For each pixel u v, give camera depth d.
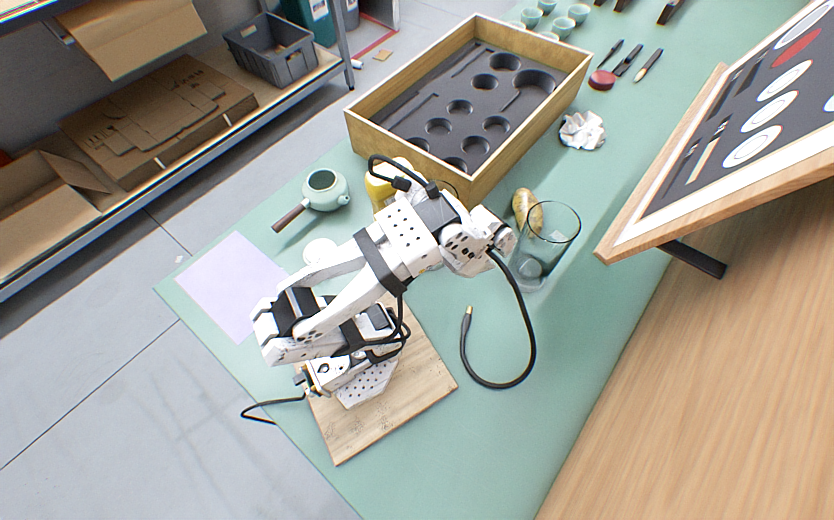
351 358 0.420
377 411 0.448
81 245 1.412
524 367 0.479
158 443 1.173
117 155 1.498
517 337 0.501
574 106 0.750
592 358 0.482
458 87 0.718
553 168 0.662
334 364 0.407
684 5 0.943
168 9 1.227
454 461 0.426
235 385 1.259
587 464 0.356
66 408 1.241
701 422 0.236
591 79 0.774
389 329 0.365
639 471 0.265
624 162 0.663
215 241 0.606
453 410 0.455
